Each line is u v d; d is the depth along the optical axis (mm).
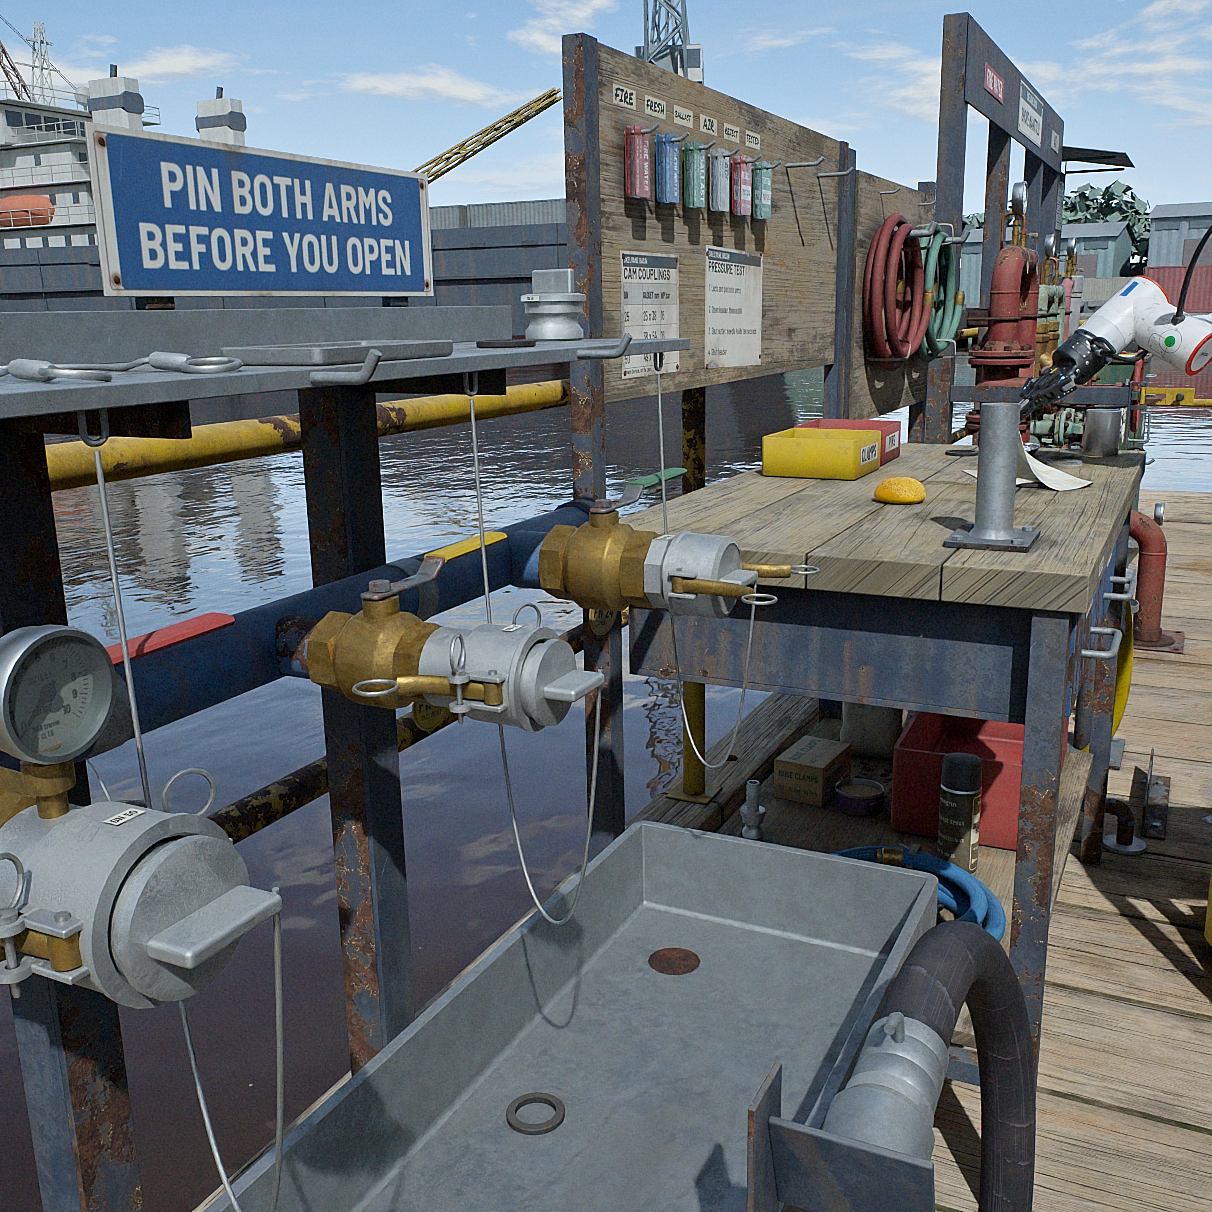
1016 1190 1191
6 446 771
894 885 1339
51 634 523
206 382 675
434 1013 1080
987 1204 1210
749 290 2062
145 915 499
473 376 939
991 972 1002
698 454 2398
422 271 1216
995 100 3890
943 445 2530
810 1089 1136
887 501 1805
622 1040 1217
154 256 909
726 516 1727
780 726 2997
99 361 876
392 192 1161
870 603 1489
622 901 1434
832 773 2290
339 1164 969
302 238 1054
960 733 2604
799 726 3015
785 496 1900
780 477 2106
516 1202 999
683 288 1809
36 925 496
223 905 527
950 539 1490
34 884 513
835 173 2331
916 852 1918
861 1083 804
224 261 973
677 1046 1205
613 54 1540
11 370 651
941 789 1969
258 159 997
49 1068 867
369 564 1122
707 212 1866
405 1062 1043
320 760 1447
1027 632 1412
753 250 2064
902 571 1411
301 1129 930
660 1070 1168
